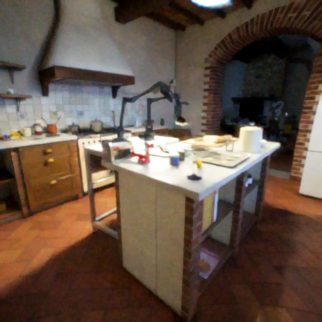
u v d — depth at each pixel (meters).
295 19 3.006
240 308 1.242
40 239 1.883
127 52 3.547
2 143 2.014
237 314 1.208
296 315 1.251
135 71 3.758
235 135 6.538
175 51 4.502
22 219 2.220
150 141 2.021
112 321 1.166
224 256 1.536
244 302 1.277
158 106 4.408
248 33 3.414
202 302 1.273
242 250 1.736
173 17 3.751
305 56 9.006
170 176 1.027
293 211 2.373
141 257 1.349
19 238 1.900
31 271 1.523
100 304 1.261
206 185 0.910
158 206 1.121
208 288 1.372
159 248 1.191
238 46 3.782
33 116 2.614
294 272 1.516
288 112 9.811
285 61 9.017
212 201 1.240
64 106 2.893
